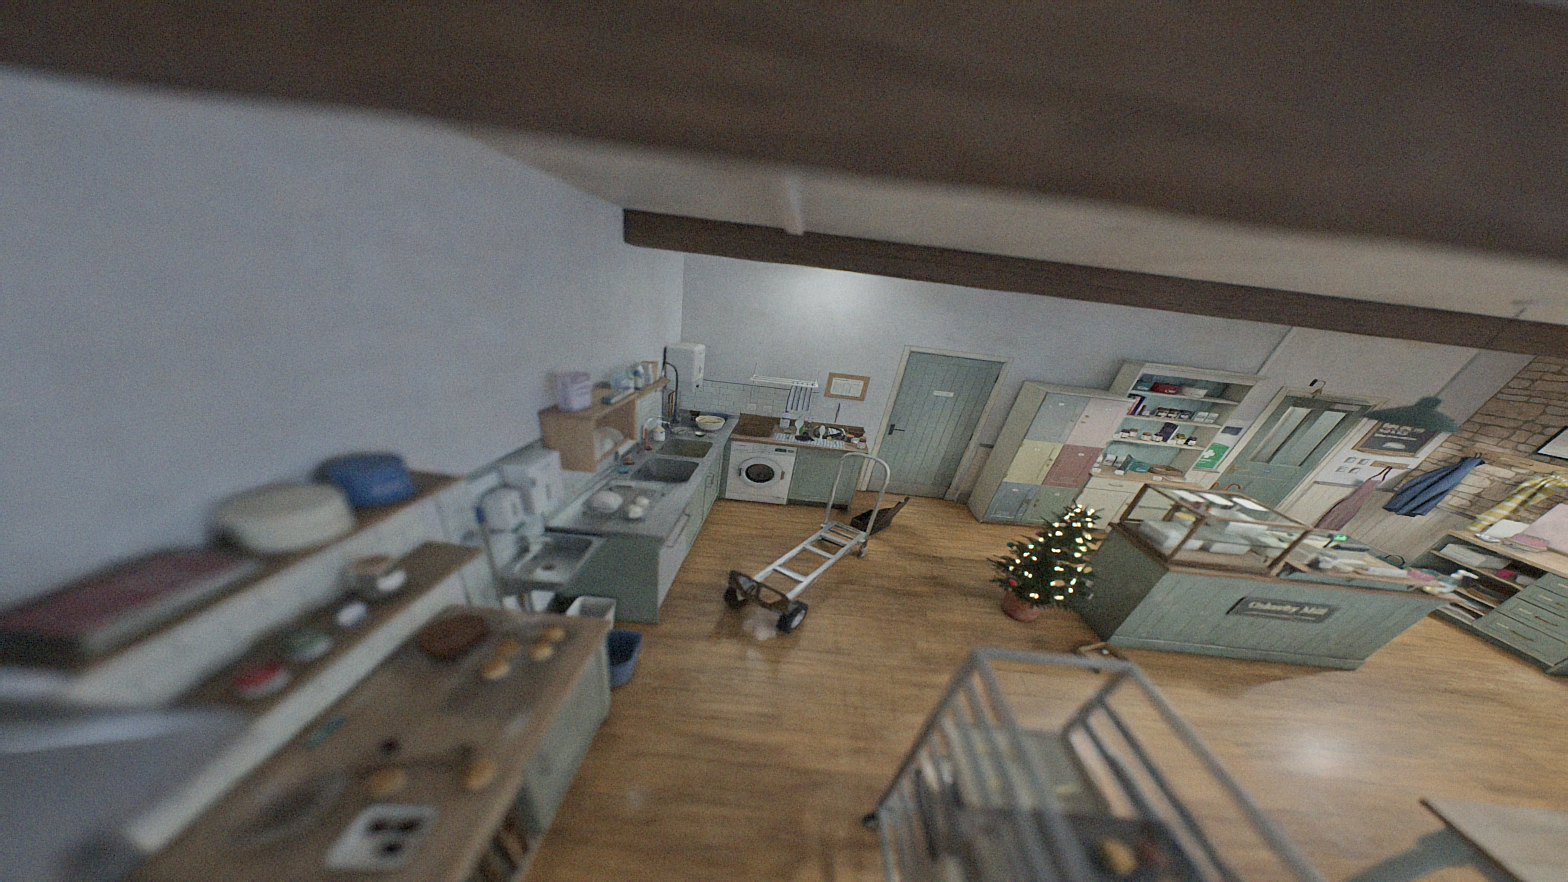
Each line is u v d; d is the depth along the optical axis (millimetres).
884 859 1579
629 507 2415
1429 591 2625
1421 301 2415
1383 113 464
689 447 3829
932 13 435
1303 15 428
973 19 436
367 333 1192
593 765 1885
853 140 502
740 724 2138
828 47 454
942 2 430
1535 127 467
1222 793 2084
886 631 2863
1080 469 4137
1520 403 3999
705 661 2471
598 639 1625
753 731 2112
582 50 460
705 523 3893
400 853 987
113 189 728
